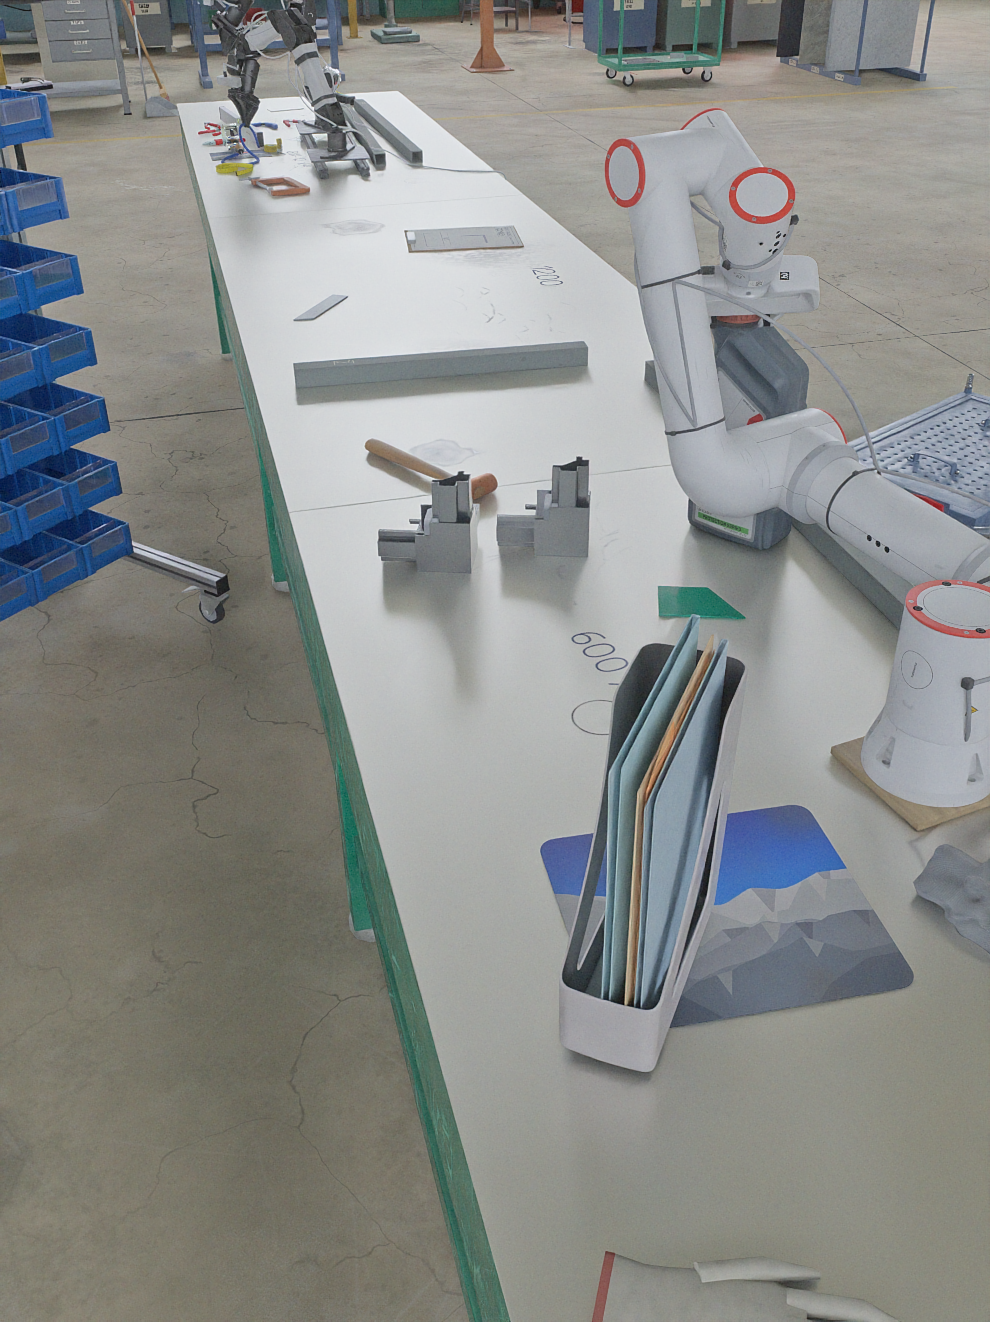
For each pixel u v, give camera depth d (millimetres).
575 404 2403
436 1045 1123
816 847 1334
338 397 2451
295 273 3171
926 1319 909
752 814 1381
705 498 1620
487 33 11148
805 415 1675
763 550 1898
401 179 4049
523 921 1251
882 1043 1118
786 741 1495
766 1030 1132
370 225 3562
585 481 1840
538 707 1561
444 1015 1152
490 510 2025
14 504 3162
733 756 1133
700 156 1525
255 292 3040
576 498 1840
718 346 1794
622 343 2691
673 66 10362
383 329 2793
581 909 1094
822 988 1170
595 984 1169
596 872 1122
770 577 1828
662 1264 947
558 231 3477
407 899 1280
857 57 10209
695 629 1083
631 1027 1051
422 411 2384
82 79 10591
